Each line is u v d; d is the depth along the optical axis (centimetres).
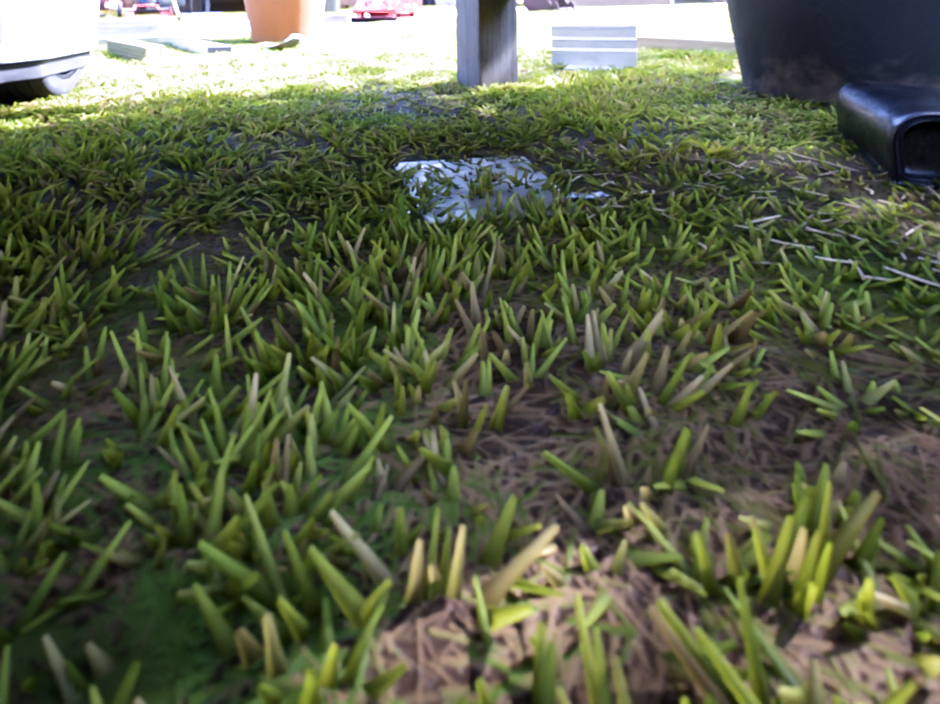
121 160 42.8
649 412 16.6
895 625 11.2
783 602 11.7
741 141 48.4
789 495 14.2
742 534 13.2
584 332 21.3
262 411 16.0
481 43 77.3
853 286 24.3
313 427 16.0
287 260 27.7
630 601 11.8
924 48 58.8
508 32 79.2
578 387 18.3
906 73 59.3
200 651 11.0
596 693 9.8
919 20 58.4
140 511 13.6
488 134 51.5
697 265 25.8
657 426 16.5
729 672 9.6
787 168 40.8
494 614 11.3
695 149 46.1
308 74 92.4
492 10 78.1
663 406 17.3
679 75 85.8
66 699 10.2
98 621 11.6
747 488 14.4
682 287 23.9
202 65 109.2
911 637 11.0
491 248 28.0
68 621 11.6
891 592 11.9
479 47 77.3
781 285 24.4
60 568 11.9
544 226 29.6
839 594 11.8
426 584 12.0
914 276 25.0
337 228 31.5
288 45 146.3
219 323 21.6
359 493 14.5
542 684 10.2
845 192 35.7
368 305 21.6
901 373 18.7
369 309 21.7
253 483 14.2
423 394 18.1
